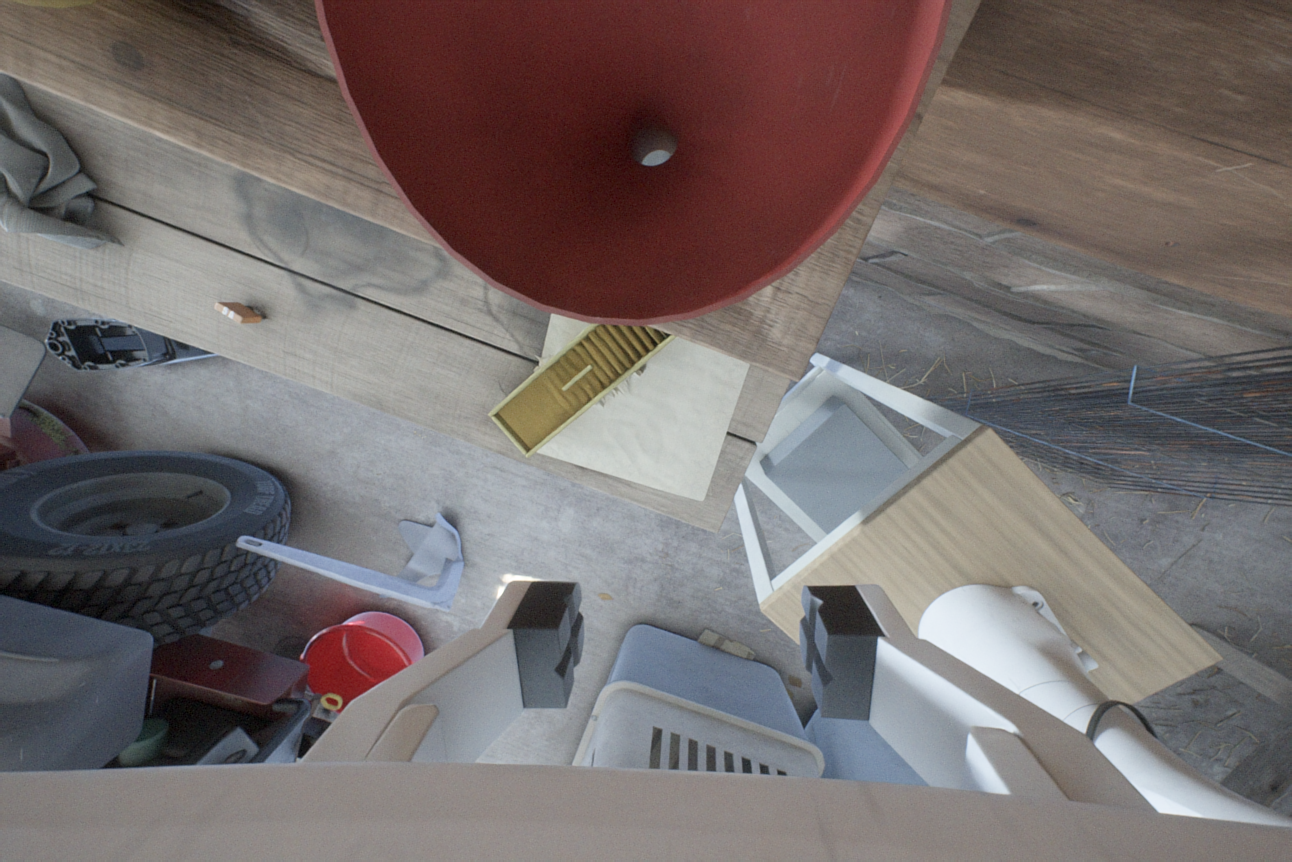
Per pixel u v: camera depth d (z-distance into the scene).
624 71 0.183
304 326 0.555
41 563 1.038
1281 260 0.340
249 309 0.542
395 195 0.198
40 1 0.148
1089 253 0.423
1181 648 0.632
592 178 0.182
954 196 0.399
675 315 0.130
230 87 0.191
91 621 0.961
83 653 0.900
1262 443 0.908
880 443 1.148
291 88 0.190
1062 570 0.614
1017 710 0.063
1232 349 0.777
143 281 0.553
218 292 0.551
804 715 1.704
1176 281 0.426
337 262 0.532
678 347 0.533
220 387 1.492
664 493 0.585
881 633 0.078
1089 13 0.197
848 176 0.130
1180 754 1.634
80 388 1.521
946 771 0.070
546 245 0.156
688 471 0.573
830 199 0.133
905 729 0.075
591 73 0.177
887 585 0.636
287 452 1.541
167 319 0.564
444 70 0.144
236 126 0.195
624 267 0.158
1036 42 0.217
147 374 1.495
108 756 0.995
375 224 0.517
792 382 1.372
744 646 1.632
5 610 0.937
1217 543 1.427
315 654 1.629
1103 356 1.156
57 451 1.442
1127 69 0.217
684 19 0.166
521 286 0.136
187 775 0.051
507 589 0.093
